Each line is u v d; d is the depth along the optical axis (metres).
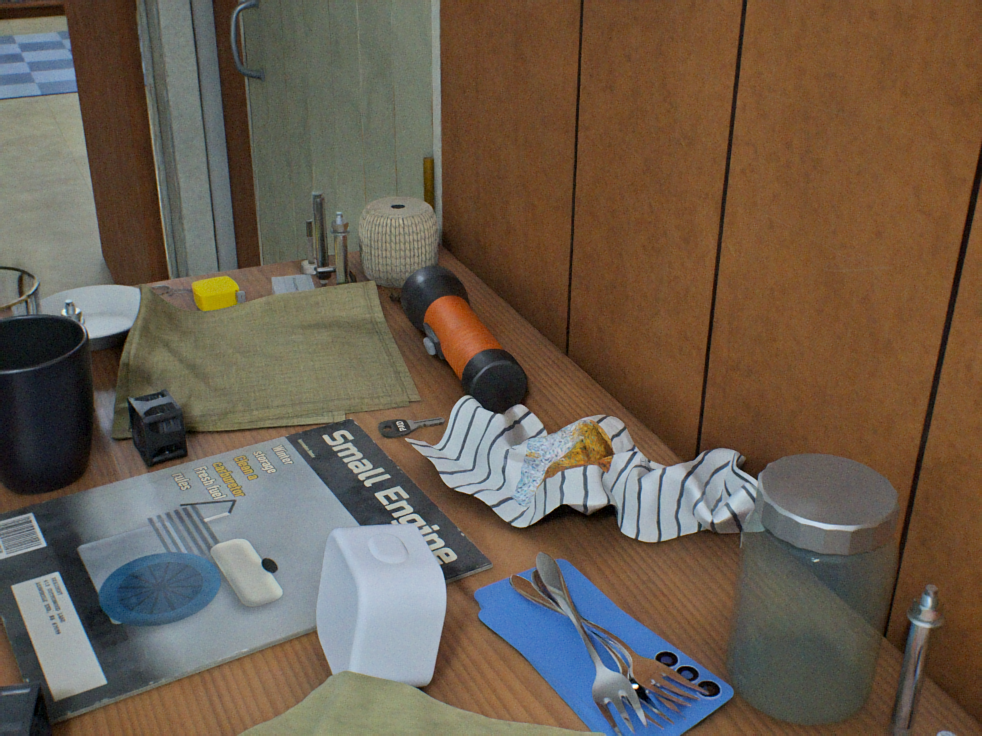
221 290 1.078
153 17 2.053
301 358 0.990
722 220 0.787
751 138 0.743
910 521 0.674
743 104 0.744
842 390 0.708
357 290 1.067
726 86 0.756
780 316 0.750
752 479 0.773
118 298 1.062
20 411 0.768
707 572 0.746
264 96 1.854
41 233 3.425
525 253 1.080
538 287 1.069
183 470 0.836
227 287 1.084
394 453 0.867
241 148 2.072
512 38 1.023
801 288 0.725
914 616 0.590
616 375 0.964
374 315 1.064
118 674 0.652
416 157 1.291
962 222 0.598
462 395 0.946
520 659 0.673
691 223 0.822
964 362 0.614
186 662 0.661
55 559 0.743
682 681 0.640
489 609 0.707
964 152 0.588
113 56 2.298
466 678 0.658
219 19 2.041
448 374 0.978
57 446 0.794
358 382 0.956
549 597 0.708
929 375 0.639
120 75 2.258
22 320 0.826
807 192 0.703
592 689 0.641
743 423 0.810
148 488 0.815
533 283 1.077
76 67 2.953
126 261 2.746
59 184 3.807
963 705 0.663
